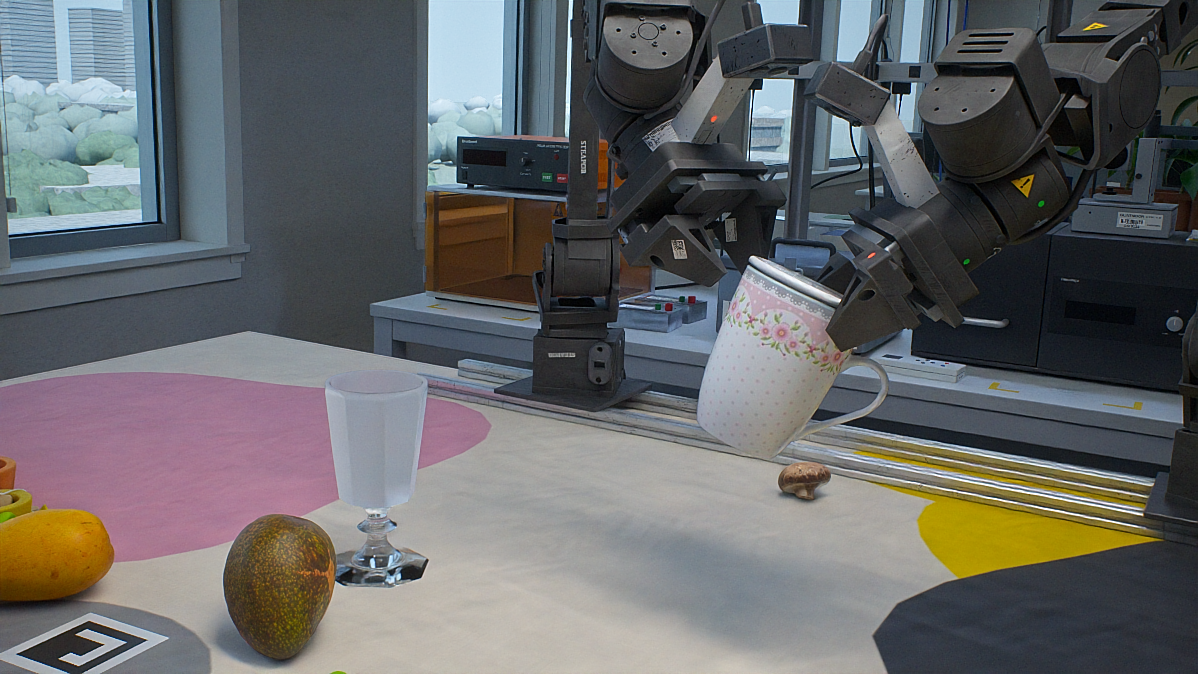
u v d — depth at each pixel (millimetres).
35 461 1121
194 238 3292
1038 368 2013
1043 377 2013
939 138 678
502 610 834
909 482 1129
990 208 705
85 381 1425
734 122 6393
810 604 863
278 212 3412
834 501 1089
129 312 2990
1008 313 2022
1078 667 779
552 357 1334
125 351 2995
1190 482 1026
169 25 3188
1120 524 1036
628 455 1207
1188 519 998
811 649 791
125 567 884
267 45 3288
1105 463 2616
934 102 682
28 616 798
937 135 677
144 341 3044
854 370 2014
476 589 868
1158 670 779
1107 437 1806
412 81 3880
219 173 3203
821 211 7968
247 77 3238
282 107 3371
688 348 2144
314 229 3556
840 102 693
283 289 3472
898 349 2203
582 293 1305
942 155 693
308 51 3434
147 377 1455
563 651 776
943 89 685
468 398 1392
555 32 4721
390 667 746
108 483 1067
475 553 936
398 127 3847
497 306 2500
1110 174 5293
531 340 2299
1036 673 769
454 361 4312
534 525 1001
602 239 1286
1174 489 1038
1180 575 943
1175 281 1886
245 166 3275
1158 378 1922
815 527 1020
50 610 808
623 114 773
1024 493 1074
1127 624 848
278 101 3354
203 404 1342
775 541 984
